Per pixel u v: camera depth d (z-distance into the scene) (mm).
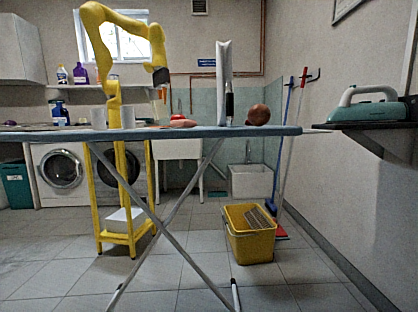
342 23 1109
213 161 2721
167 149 2078
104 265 1260
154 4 2379
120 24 938
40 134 585
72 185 2094
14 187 2118
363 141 859
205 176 2752
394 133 734
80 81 2350
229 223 1362
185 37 2452
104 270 1217
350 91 749
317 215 1418
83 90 2515
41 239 1577
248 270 1188
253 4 2416
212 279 1126
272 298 996
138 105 2570
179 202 836
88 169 1254
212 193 2514
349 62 1061
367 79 947
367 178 962
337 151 1178
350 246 1094
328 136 1262
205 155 2703
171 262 1273
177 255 1341
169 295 1028
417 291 756
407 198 777
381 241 898
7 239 1597
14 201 2150
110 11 943
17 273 1222
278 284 1080
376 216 919
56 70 2466
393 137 736
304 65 1540
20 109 2529
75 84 2362
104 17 957
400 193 803
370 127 704
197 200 2306
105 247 1446
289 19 1788
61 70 2342
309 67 1467
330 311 925
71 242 1525
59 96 2518
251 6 2419
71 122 2561
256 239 1197
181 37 2450
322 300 981
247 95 2589
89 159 1257
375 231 928
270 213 1930
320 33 1317
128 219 1250
